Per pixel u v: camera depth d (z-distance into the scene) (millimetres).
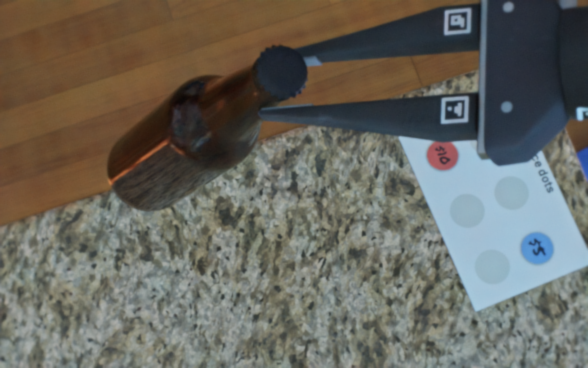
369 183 1017
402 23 721
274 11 2027
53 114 1983
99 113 1983
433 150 1023
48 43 2015
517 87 676
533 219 1008
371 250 1003
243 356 981
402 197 1014
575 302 991
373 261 1001
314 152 1024
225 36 2016
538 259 999
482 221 1008
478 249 1002
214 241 1005
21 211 1942
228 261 1001
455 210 1011
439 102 696
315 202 1013
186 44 2013
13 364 980
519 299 992
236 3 2031
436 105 696
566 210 1010
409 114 701
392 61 2004
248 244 1004
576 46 656
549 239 1003
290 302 992
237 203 1013
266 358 981
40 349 983
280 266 1000
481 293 993
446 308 990
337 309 991
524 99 673
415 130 699
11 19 2026
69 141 1971
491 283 995
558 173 1019
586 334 984
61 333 986
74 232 1007
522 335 984
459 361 979
